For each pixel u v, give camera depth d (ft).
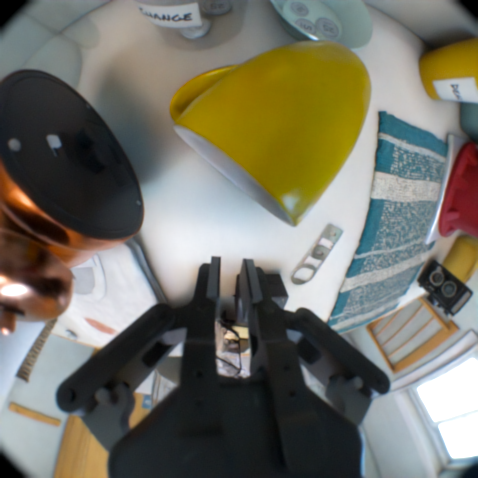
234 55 0.257
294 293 0.731
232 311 0.757
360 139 0.391
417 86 0.249
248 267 0.319
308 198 0.197
